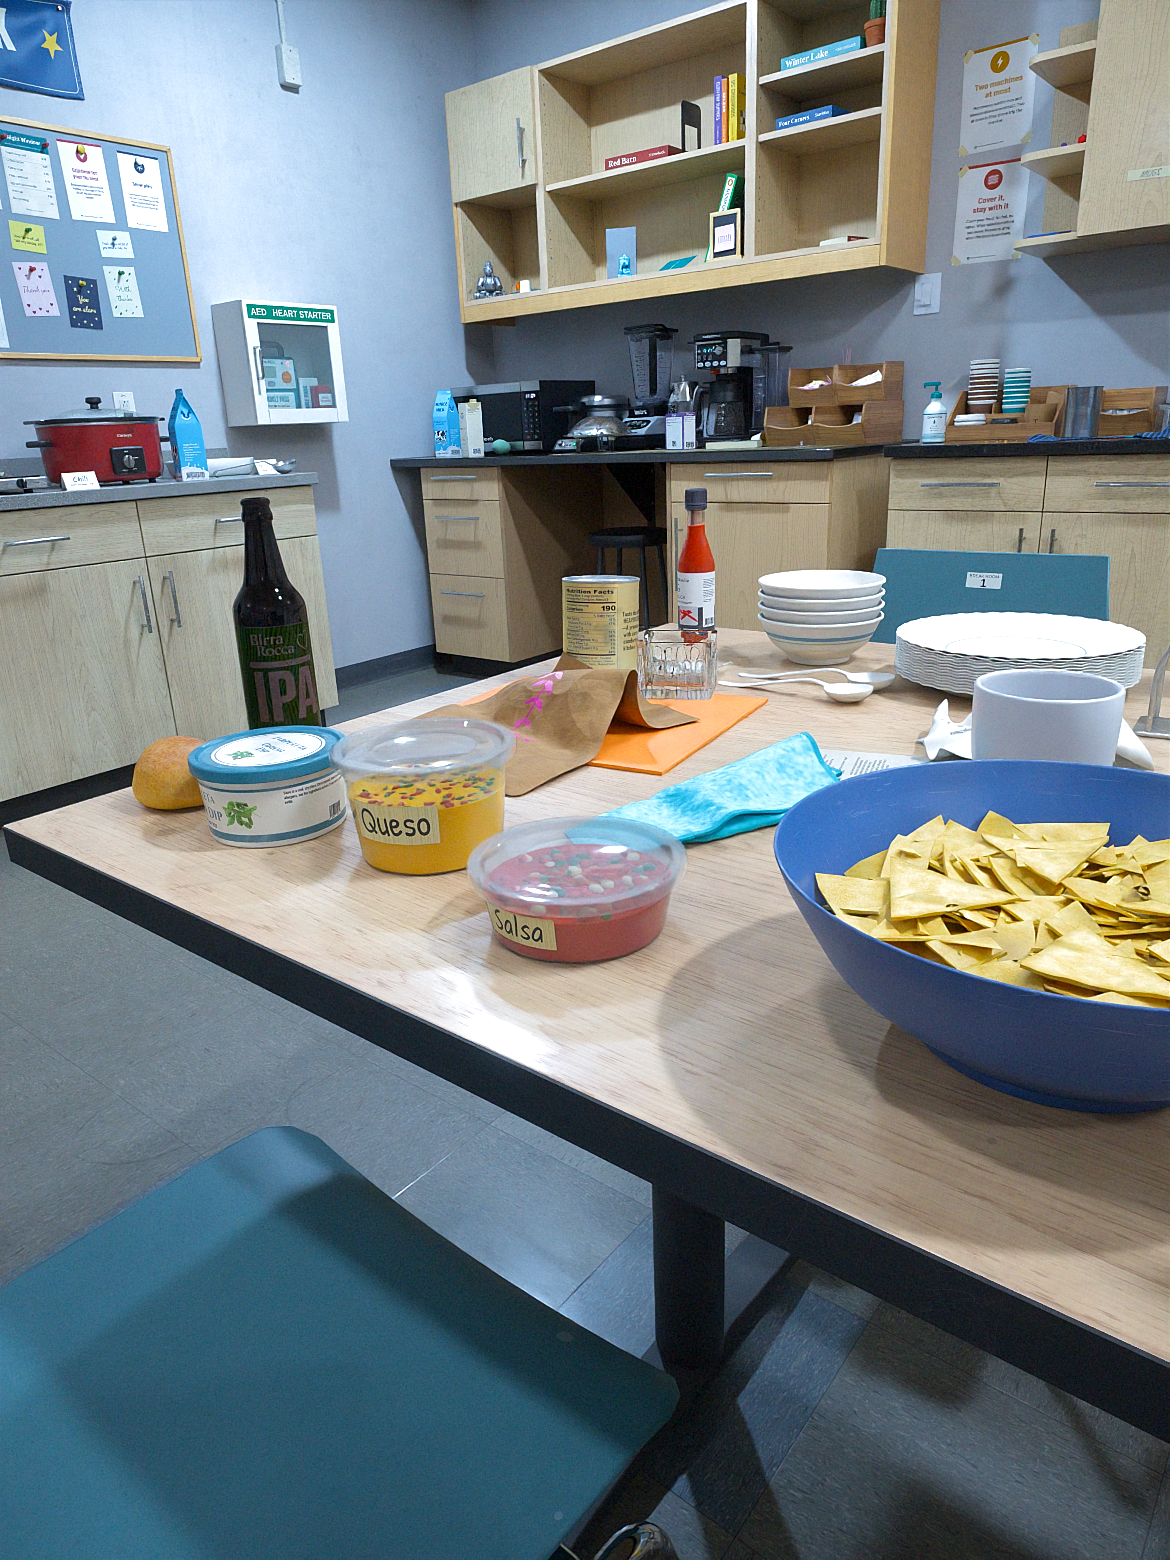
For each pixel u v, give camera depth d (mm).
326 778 705
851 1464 1027
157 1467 585
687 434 3554
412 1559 525
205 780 682
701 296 3890
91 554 2856
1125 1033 324
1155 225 2677
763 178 3359
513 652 4142
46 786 2869
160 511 2991
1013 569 1482
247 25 3455
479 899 606
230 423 3639
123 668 2985
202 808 779
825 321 3621
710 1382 1121
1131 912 430
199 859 683
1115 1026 323
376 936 567
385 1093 1640
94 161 3141
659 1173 407
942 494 2957
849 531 3262
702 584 1246
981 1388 1100
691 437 3562
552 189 3822
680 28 3376
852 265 3201
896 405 3427
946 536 2983
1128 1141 383
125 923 2269
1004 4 3028
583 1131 430
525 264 4343
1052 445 2718
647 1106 415
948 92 3183
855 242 3180
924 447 2928
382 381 4144
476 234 4187
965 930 446
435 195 4193
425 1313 676
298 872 655
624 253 3817
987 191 3190
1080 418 2898
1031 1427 1056
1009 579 1486
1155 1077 340
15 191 2987
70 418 2868
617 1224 1349
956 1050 376
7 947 2184
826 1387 1109
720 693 1038
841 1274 362
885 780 536
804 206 3546
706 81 3639
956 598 1533
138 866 676
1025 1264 330
